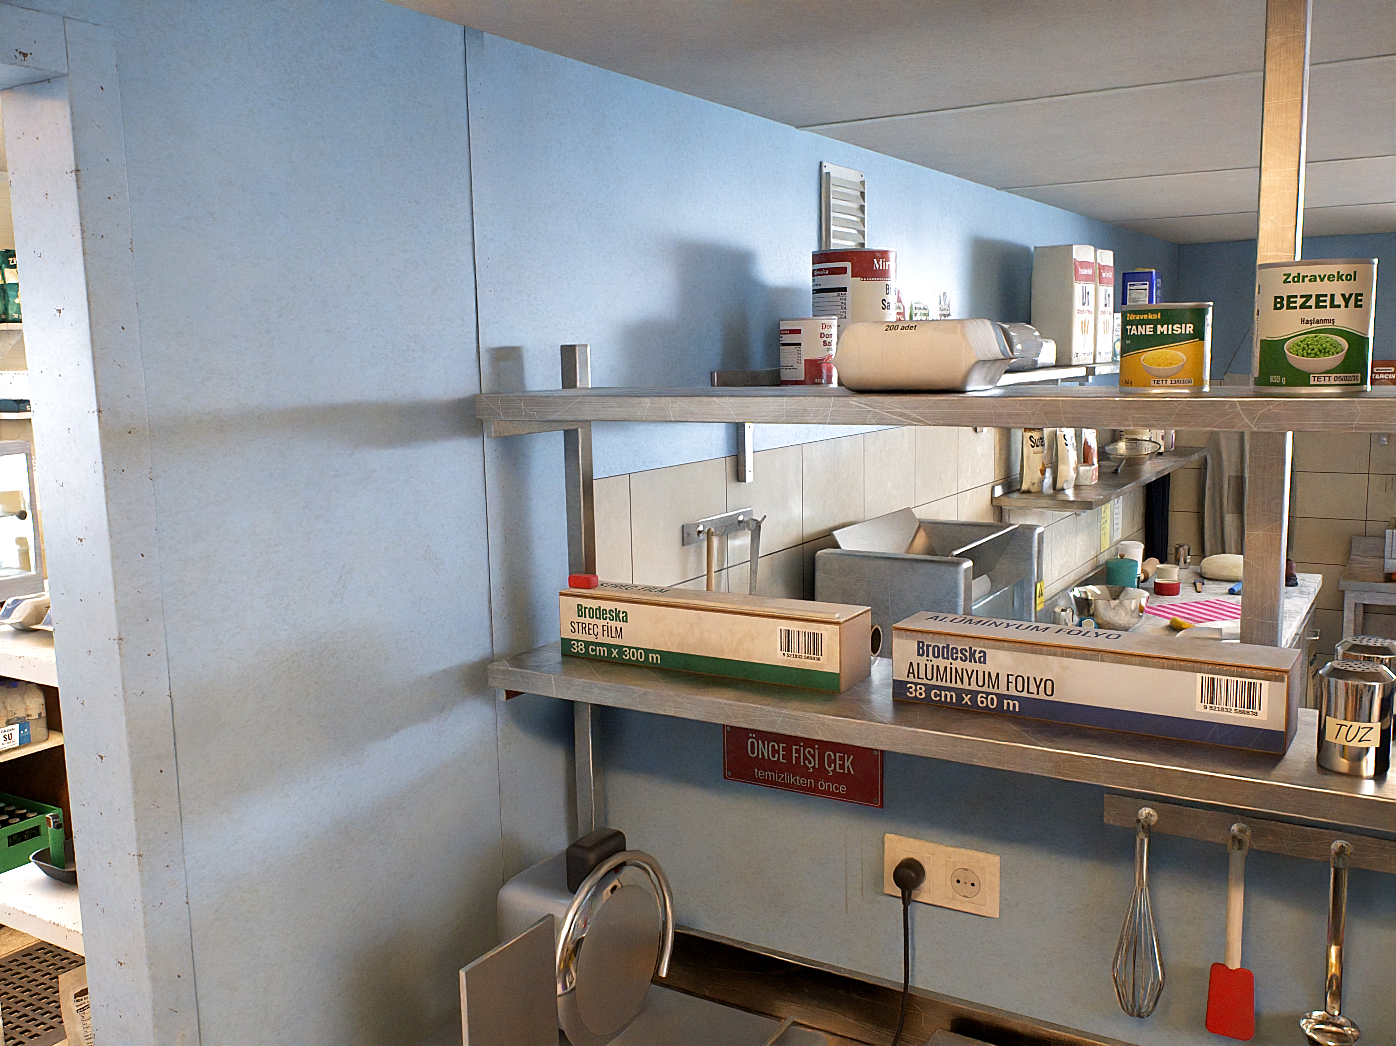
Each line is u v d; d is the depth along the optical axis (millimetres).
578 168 1779
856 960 1663
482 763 1672
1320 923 1352
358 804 1483
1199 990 1430
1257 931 1388
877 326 1293
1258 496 1355
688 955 1782
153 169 1205
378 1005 1530
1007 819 1524
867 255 2192
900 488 2890
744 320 2216
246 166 1296
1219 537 5579
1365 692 1091
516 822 1739
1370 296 1113
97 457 1174
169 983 1265
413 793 1562
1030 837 1512
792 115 2219
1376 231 5036
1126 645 1253
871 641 1528
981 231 3272
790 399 1295
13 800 4251
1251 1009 1370
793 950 1713
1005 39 1692
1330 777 1105
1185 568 4912
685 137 2016
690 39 1656
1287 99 1289
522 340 1694
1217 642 1257
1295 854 1352
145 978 1249
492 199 1626
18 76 1121
